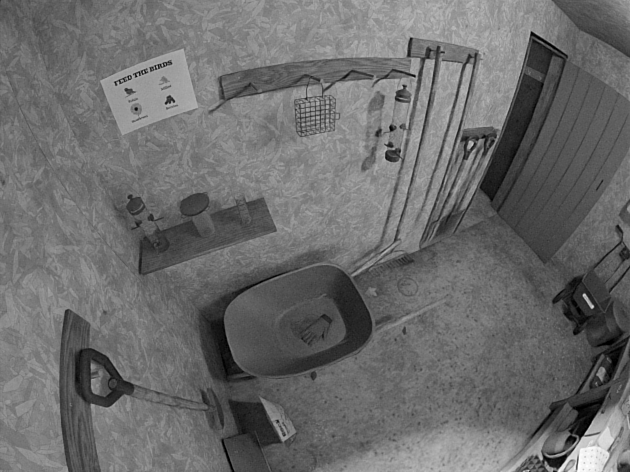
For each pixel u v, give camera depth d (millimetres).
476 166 1689
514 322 1739
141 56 543
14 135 293
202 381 1171
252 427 1391
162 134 767
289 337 1465
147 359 749
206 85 714
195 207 886
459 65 970
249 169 1034
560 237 1816
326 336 1445
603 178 1184
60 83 445
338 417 1434
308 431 1377
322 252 1700
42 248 392
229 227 1051
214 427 1013
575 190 1521
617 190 1138
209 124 821
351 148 1157
